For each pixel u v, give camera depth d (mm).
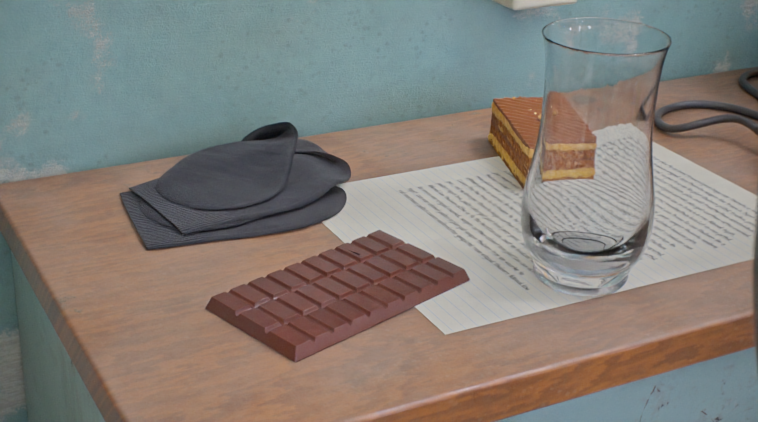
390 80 967
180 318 679
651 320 693
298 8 905
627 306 707
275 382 622
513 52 1013
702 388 734
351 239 776
